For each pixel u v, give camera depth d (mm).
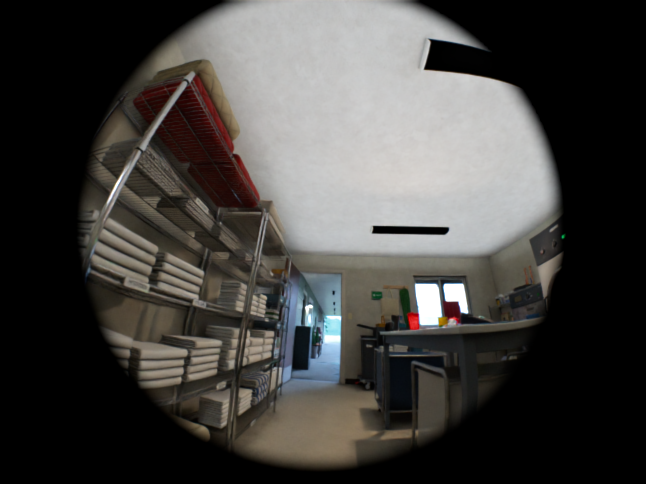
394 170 2214
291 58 1304
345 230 3550
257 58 1305
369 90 1478
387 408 1772
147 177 781
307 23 1111
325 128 1804
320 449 1320
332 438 1522
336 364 5970
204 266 1680
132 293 1002
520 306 2488
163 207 1013
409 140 1854
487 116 1539
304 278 7032
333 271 4550
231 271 2052
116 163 698
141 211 1072
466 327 729
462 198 2560
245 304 1445
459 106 1505
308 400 2550
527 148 1741
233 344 1436
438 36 1093
